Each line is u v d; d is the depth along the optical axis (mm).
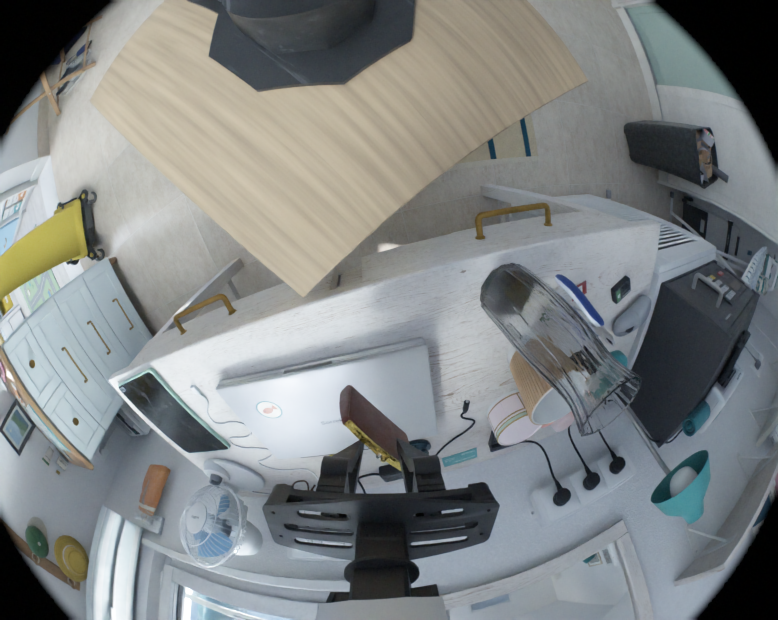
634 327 334
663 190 820
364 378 341
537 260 291
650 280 321
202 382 356
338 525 128
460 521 129
